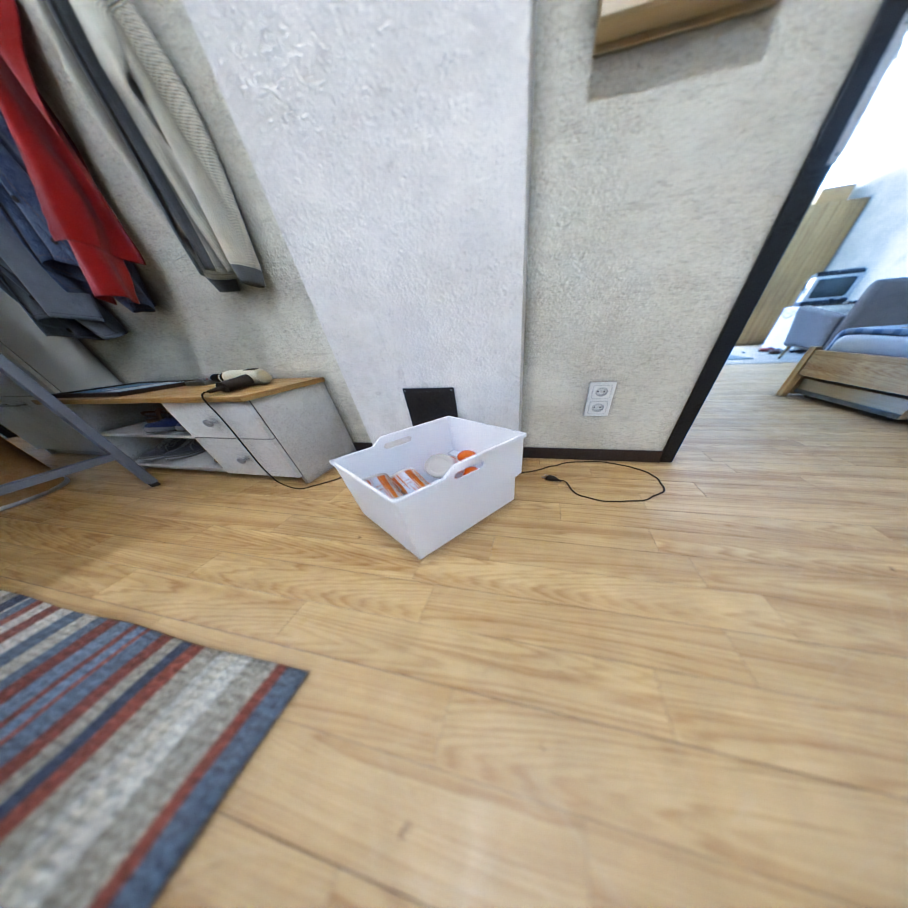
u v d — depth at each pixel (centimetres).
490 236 59.6
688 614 50.0
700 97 49.9
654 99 51.1
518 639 48.0
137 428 118.4
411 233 62.1
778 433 119.6
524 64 44.2
